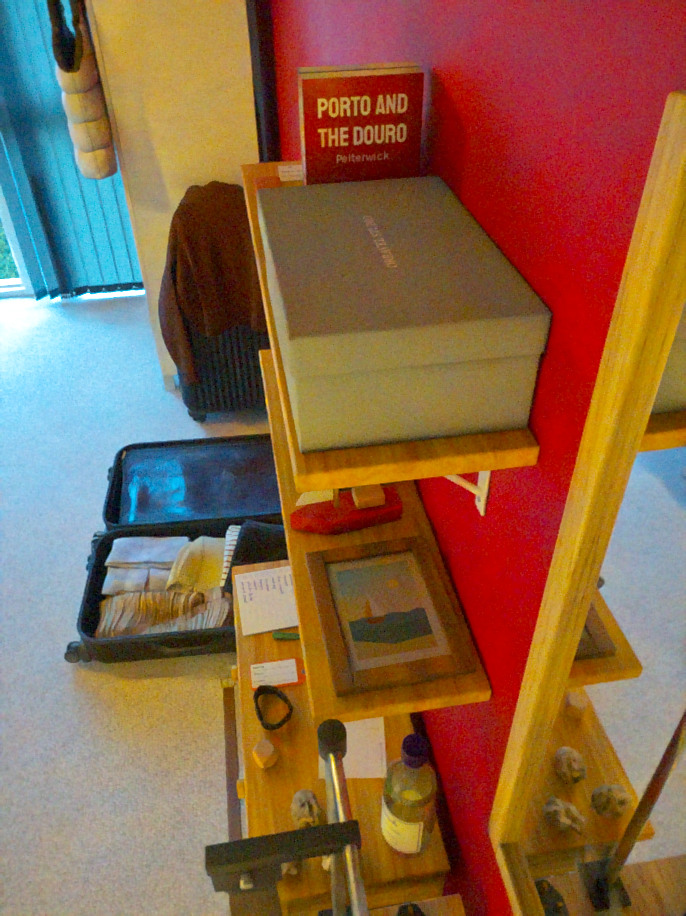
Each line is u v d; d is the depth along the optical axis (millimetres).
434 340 528
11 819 1813
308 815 1036
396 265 599
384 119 758
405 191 738
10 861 1737
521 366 559
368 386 548
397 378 548
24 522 2640
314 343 514
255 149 2710
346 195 732
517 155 567
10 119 3409
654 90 383
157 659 2168
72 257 3883
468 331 528
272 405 1229
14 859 1740
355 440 579
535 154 534
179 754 1934
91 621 2221
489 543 748
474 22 627
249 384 2960
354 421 567
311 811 1042
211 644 2078
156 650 2107
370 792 1096
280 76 2458
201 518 2433
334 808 702
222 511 2505
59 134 3510
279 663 1271
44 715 2032
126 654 2105
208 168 2726
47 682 2115
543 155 521
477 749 891
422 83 742
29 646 2215
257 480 2631
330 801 695
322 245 636
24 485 2800
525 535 642
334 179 788
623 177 421
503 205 607
